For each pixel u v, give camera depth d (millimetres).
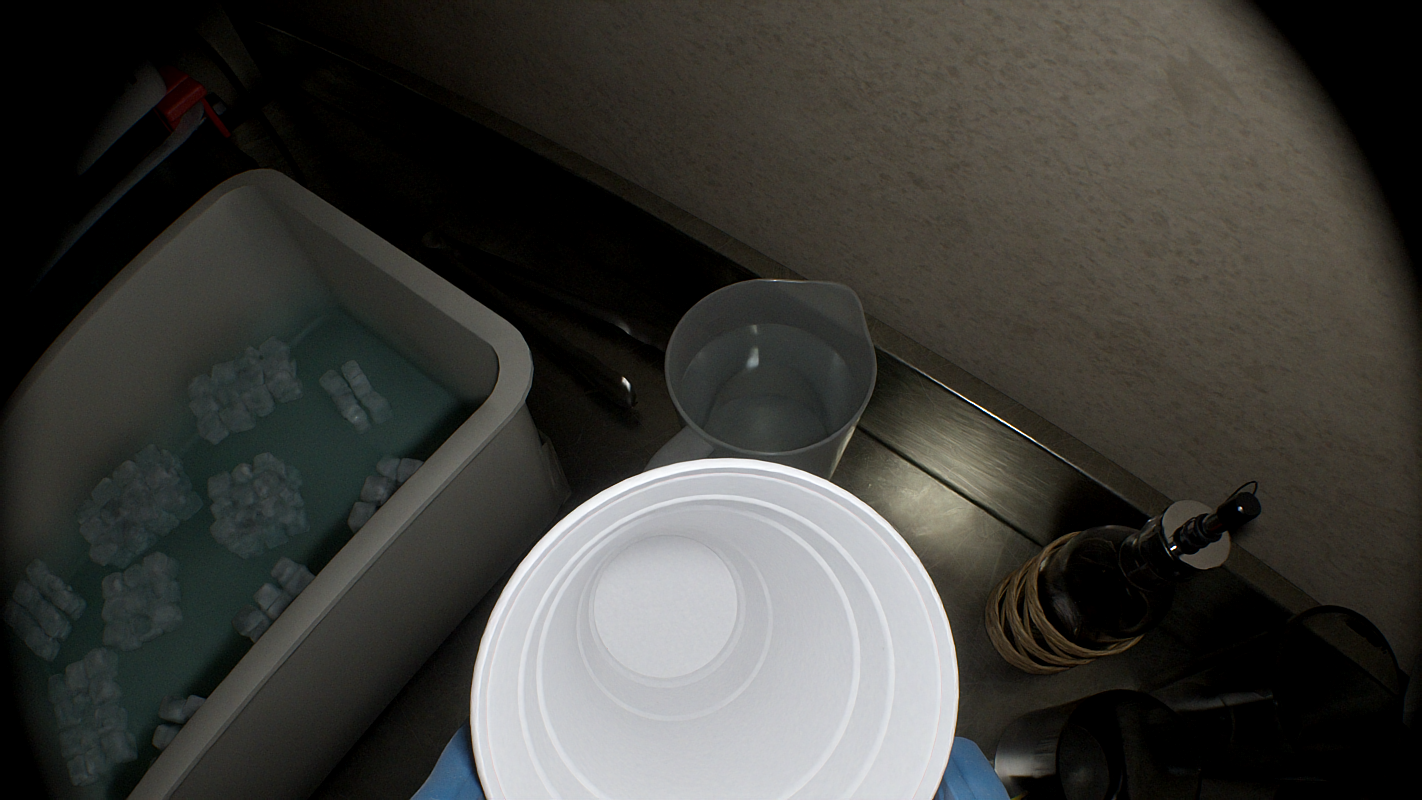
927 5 256
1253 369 283
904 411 449
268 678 278
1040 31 234
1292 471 306
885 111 313
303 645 309
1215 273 262
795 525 123
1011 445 401
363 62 569
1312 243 221
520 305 564
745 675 184
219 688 273
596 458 503
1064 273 318
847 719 132
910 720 115
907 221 360
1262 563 349
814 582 143
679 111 407
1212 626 395
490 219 607
